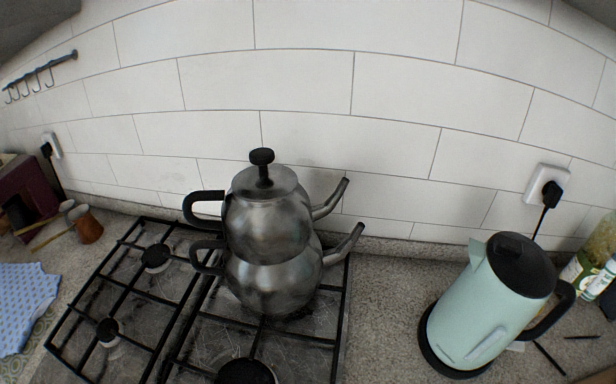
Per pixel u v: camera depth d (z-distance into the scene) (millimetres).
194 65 378
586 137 301
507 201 421
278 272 351
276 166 354
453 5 261
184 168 515
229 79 387
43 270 456
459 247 503
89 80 414
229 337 397
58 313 375
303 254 372
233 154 473
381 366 361
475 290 278
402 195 461
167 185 555
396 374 348
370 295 474
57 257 498
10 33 211
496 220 452
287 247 329
